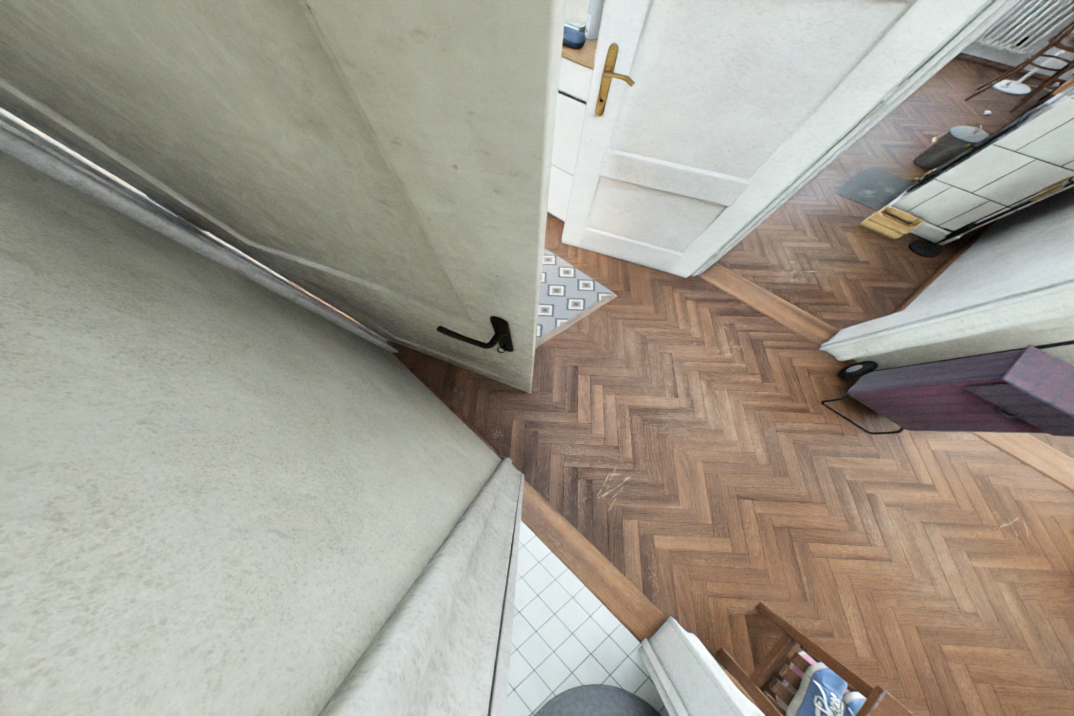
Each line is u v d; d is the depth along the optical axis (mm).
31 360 217
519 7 116
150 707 133
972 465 1399
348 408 568
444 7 125
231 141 310
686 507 1328
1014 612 1167
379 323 1229
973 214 1793
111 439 213
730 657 1075
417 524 413
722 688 848
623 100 1087
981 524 1297
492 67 140
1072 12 2550
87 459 192
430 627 247
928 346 1302
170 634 156
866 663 1105
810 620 1159
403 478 496
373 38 147
